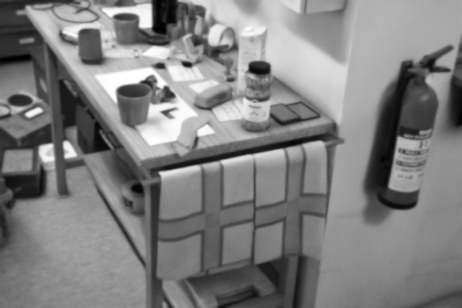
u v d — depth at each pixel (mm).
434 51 2136
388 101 2145
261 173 1956
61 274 2810
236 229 2000
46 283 2757
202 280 2468
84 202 3271
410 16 2025
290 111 2122
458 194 2529
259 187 1976
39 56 4013
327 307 2484
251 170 1944
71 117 3906
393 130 2099
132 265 2882
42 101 3764
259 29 2161
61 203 3255
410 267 2602
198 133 1990
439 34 2112
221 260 2030
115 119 2048
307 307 2496
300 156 1995
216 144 1945
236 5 2563
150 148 1905
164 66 2405
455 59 2195
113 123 2029
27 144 3558
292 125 2071
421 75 2038
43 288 2731
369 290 2552
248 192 1967
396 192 2187
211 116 2097
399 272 2585
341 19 1992
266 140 2020
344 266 2420
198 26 2631
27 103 3719
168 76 2347
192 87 2272
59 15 2841
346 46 1994
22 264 2852
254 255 2083
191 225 1922
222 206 1944
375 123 2164
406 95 2055
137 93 2049
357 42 1979
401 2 1985
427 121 2063
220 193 1923
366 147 2195
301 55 2221
